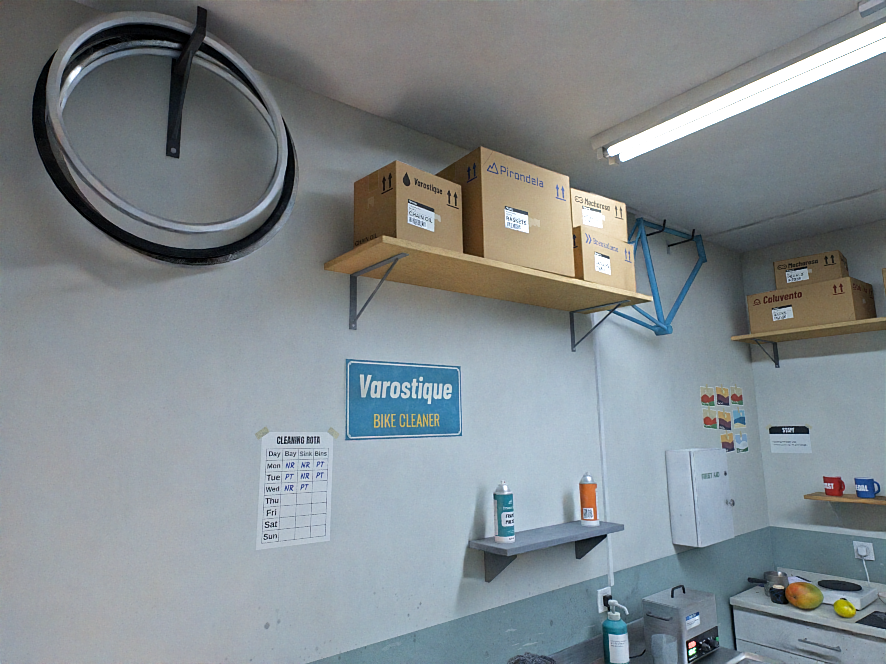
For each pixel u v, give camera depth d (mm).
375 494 1704
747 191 2607
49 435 1225
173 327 1413
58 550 1207
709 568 2827
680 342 2958
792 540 3207
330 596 1571
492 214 1740
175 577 1339
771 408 3352
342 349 1703
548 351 2291
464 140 2087
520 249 1790
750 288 3504
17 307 1221
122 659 1251
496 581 1953
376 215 1610
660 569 2565
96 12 1402
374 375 1756
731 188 2570
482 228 1711
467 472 1939
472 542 1881
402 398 1809
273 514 1502
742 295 3509
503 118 1942
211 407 1443
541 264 1837
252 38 1519
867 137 2126
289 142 1534
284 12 1427
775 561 3264
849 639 2487
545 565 2112
